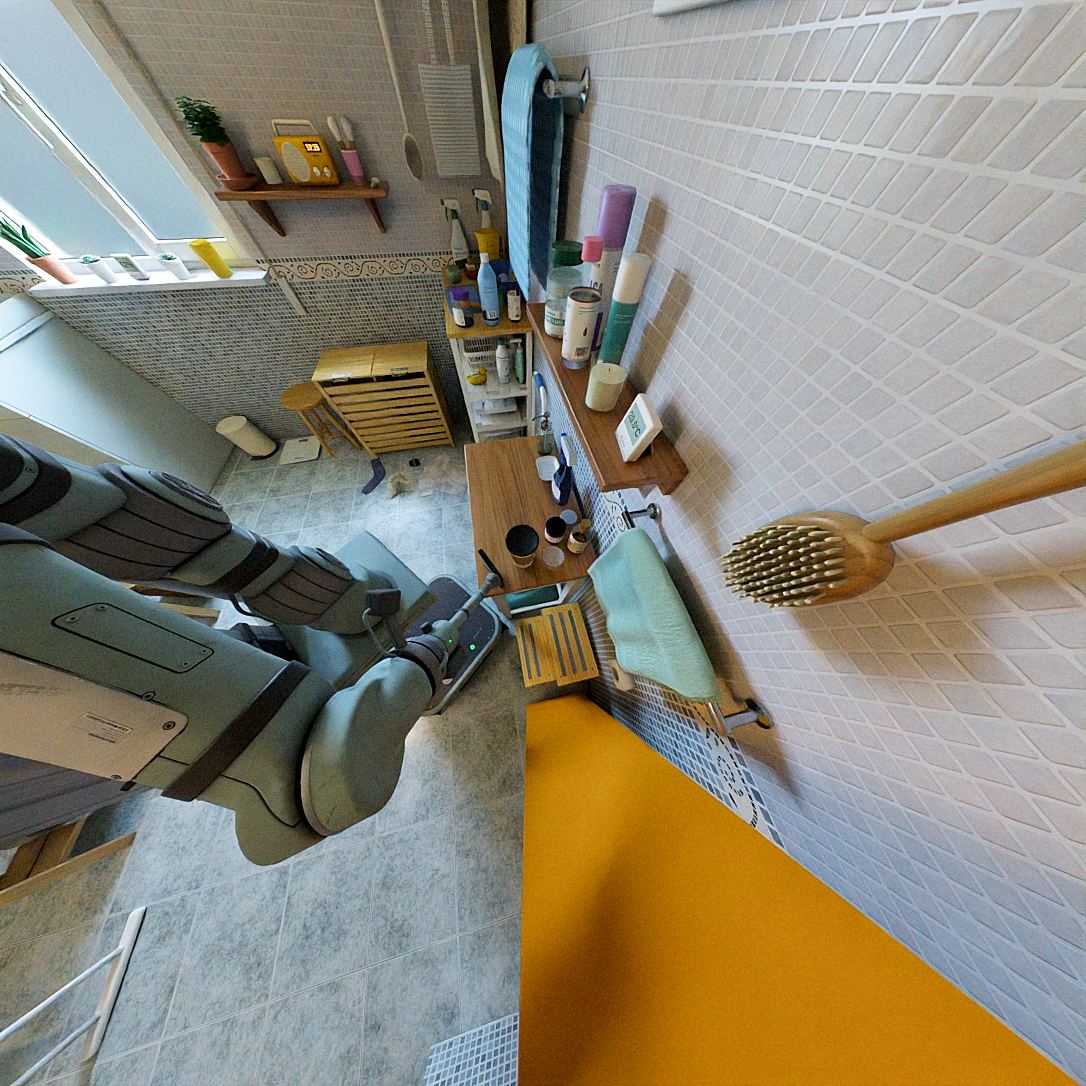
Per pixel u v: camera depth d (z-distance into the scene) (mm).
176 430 1680
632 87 344
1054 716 136
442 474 1929
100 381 1383
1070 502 123
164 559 265
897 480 175
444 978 858
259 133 977
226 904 925
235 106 925
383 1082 768
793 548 207
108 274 1167
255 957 871
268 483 1863
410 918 917
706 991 161
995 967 170
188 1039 796
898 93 149
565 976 184
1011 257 127
